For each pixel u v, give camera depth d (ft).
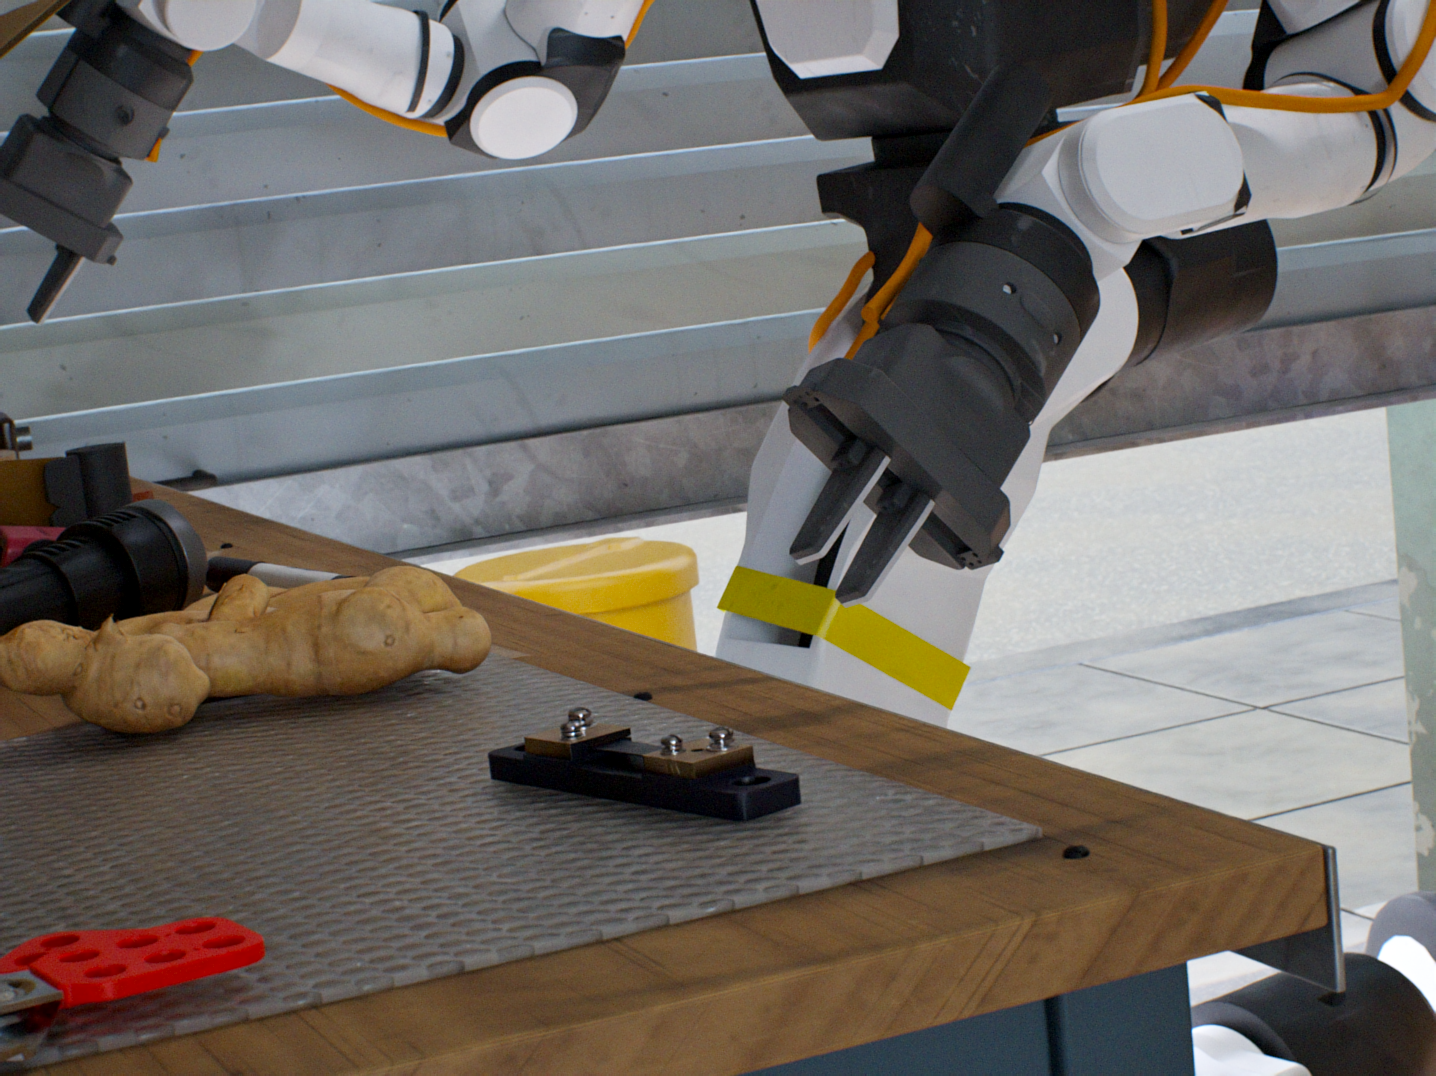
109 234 6.517
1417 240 9.223
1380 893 11.309
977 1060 2.361
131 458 7.591
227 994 2.288
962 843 2.521
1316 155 4.980
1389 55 5.046
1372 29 5.086
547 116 6.761
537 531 8.024
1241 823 2.481
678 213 8.156
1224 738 14.281
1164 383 8.836
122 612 4.100
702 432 8.232
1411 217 9.188
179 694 3.315
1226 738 14.276
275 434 7.743
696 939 2.311
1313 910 2.385
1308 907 2.382
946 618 5.739
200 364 7.644
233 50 7.604
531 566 13.463
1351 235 9.120
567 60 6.681
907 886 2.401
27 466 5.272
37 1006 2.221
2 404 7.451
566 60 6.681
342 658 3.414
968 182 4.583
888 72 5.612
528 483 8.035
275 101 7.698
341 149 7.747
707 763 2.694
